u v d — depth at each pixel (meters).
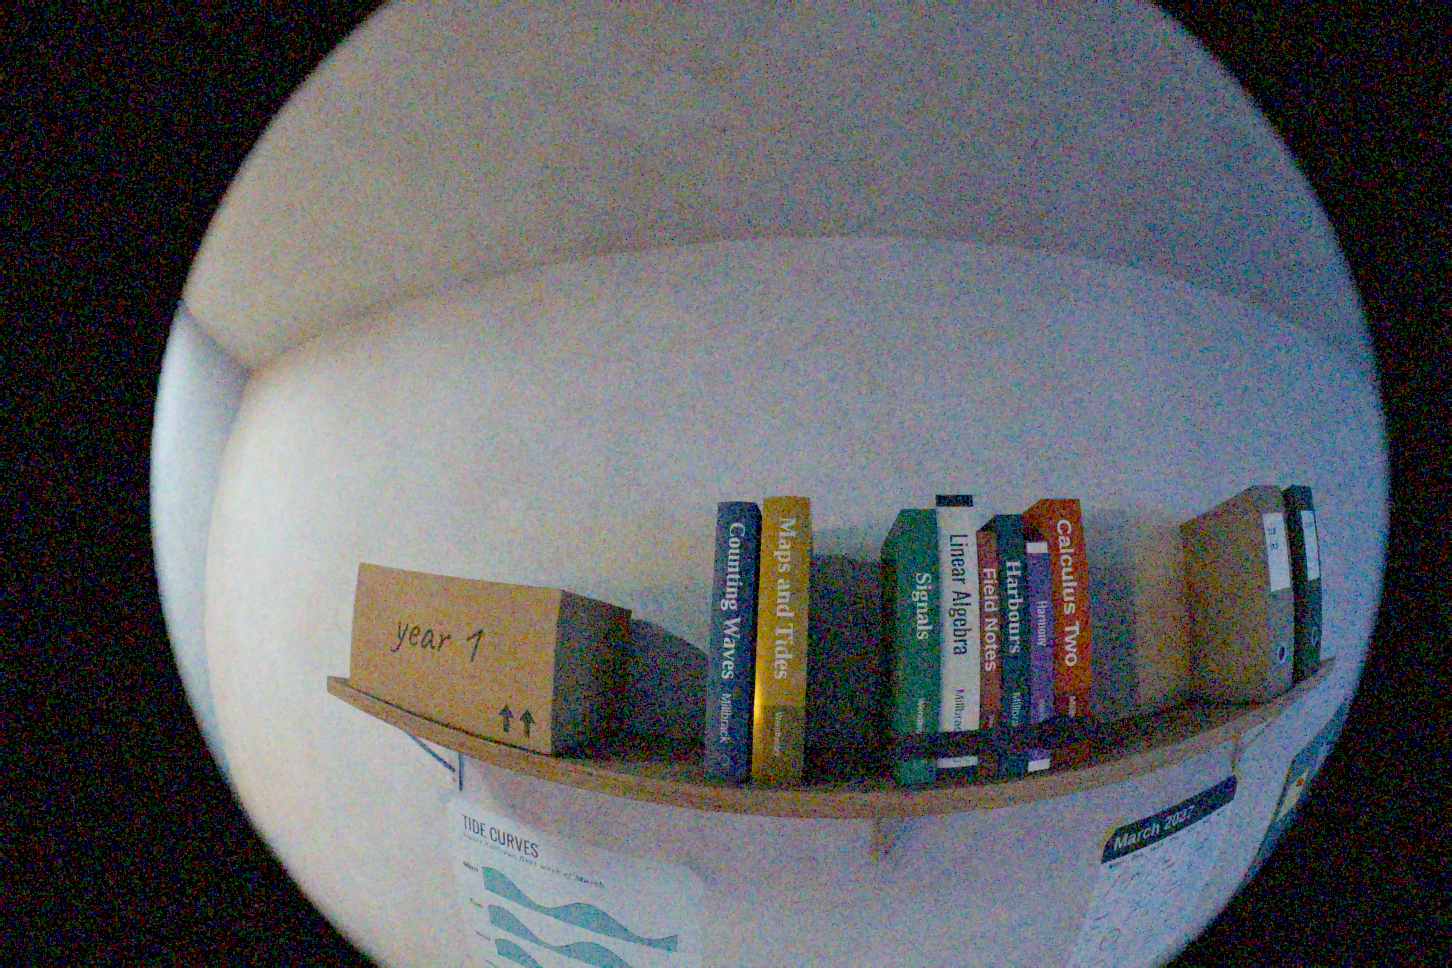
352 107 0.340
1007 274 0.697
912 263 0.718
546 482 0.653
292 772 0.511
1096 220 0.612
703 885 0.458
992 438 0.609
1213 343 0.624
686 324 0.716
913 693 0.358
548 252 0.773
